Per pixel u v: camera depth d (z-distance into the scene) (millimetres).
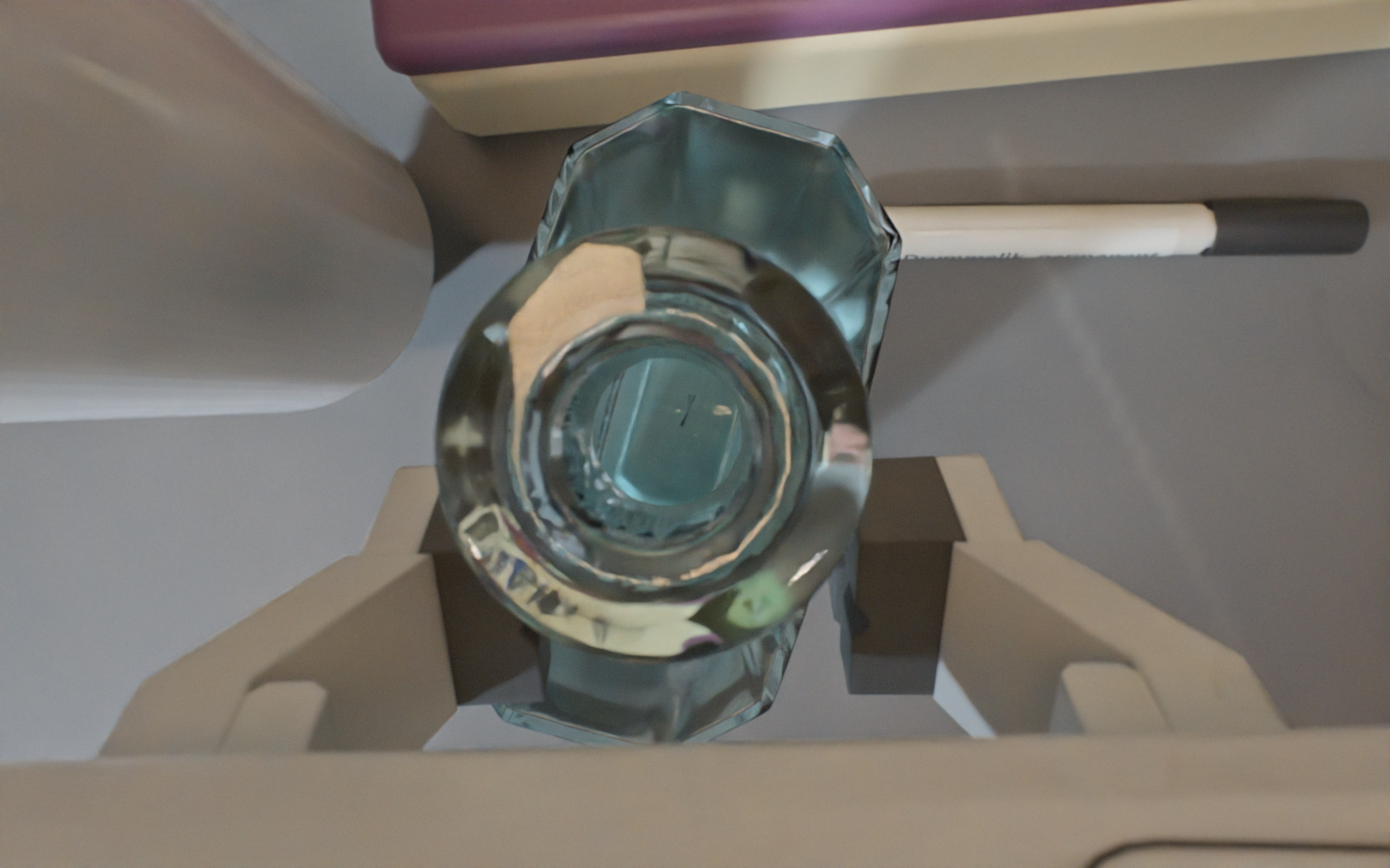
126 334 119
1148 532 270
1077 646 83
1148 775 59
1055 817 57
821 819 57
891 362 269
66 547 270
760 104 251
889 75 237
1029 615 87
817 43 215
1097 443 270
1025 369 269
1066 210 257
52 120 91
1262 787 58
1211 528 270
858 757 61
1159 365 269
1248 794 58
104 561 270
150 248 112
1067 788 58
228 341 143
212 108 120
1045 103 267
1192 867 54
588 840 56
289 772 61
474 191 267
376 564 91
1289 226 255
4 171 87
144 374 132
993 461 270
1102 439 270
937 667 101
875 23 201
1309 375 269
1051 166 267
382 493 270
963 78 245
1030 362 269
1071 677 77
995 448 270
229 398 168
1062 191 267
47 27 90
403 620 91
